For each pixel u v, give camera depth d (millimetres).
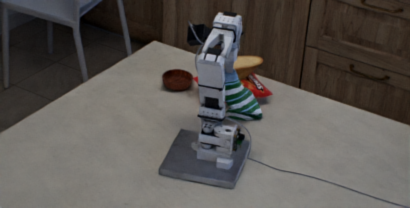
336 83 3356
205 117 1660
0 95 3670
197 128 1820
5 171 1640
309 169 1697
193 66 2088
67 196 1576
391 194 1632
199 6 3590
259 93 1911
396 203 1600
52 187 1599
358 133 1833
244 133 1811
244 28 3502
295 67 3437
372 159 1742
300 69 3427
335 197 1614
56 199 1566
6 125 3448
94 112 1861
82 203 1558
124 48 4155
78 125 1808
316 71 3390
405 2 3025
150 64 2087
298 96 1973
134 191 1600
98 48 4140
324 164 1716
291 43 3395
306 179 1664
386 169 1710
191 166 1657
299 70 3432
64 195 1578
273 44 3451
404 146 1794
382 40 3148
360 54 3230
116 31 4275
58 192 1586
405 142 1809
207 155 1672
